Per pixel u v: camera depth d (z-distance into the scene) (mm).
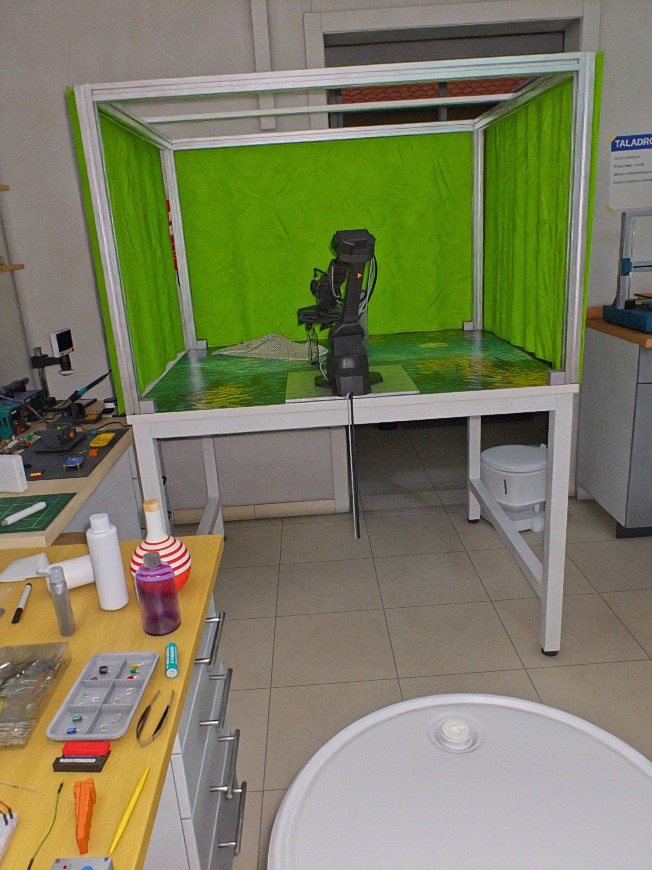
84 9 2617
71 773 798
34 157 2775
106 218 1672
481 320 2825
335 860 687
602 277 2999
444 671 2093
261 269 2789
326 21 2649
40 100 2711
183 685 946
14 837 716
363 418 1865
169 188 2625
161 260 2503
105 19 2630
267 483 3253
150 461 1883
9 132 2743
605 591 2470
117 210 1947
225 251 2763
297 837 717
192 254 2754
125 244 2023
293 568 2793
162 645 1038
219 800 1326
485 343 2520
